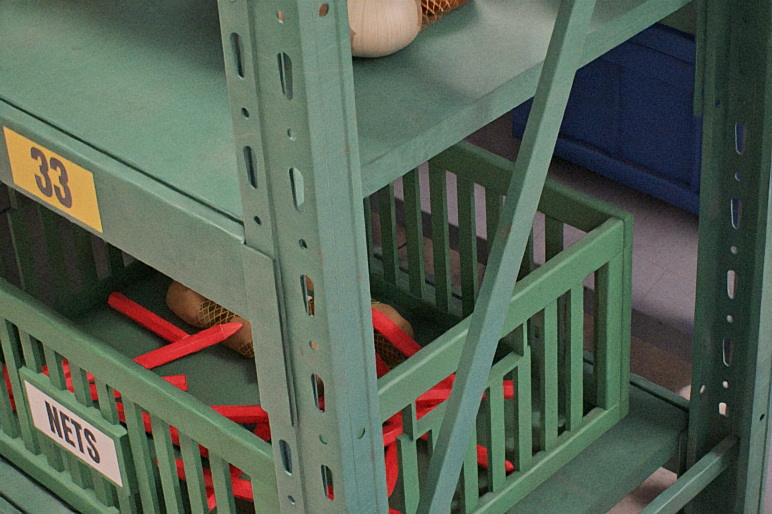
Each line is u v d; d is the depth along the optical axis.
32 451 1.386
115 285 1.590
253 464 1.128
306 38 0.838
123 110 1.074
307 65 0.846
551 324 1.296
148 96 1.087
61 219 1.723
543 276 1.255
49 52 1.143
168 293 1.552
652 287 1.531
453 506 1.341
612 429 1.422
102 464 1.287
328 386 0.956
